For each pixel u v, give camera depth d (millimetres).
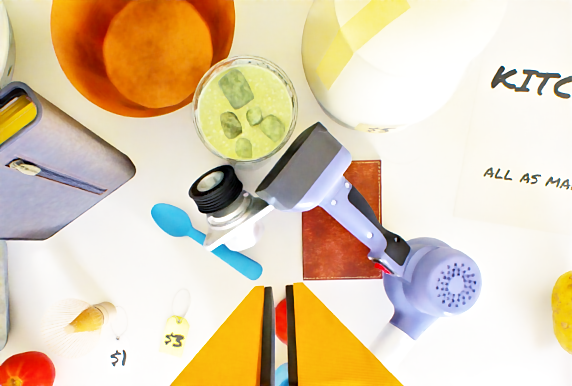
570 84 484
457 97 492
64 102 517
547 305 497
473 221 497
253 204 454
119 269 522
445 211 499
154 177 515
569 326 450
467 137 494
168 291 520
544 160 490
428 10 311
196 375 75
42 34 514
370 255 442
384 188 501
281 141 391
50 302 529
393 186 501
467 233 498
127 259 521
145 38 505
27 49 516
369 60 328
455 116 493
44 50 515
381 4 313
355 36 324
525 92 488
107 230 521
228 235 443
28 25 515
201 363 78
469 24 315
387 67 327
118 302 524
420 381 509
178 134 511
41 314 530
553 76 485
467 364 505
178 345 522
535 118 488
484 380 505
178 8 502
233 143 394
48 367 494
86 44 480
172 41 504
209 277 517
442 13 311
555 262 495
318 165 382
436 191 498
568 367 499
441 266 407
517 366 502
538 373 501
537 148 489
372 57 327
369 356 73
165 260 519
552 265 495
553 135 488
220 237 443
